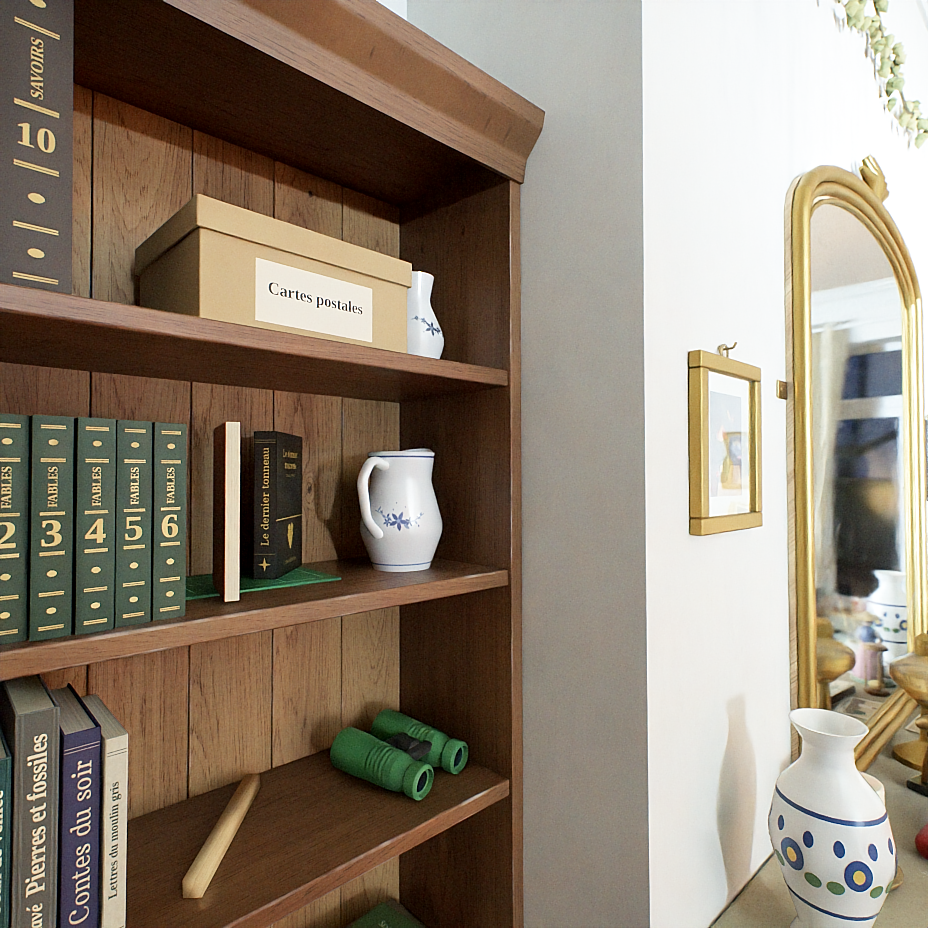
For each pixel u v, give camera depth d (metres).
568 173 0.758
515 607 0.793
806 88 1.068
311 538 0.865
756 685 0.875
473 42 0.894
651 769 0.670
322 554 0.877
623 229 0.697
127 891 0.577
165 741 0.727
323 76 0.600
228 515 0.582
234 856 0.629
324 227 0.888
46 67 0.471
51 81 0.473
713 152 0.805
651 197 0.691
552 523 0.770
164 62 0.641
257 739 0.805
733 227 0.846
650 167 0.690
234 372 0.684
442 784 0.773
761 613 0.892
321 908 0.867
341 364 0.636
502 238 0.809
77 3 0.562
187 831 0.673
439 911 0.890
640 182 0.681
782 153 0.982
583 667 0.732
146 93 0.693
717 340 0.805
